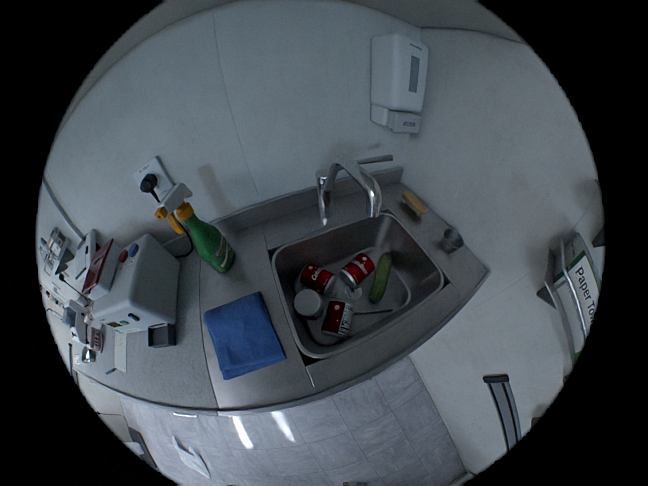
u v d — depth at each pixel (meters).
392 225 0.447
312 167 0.403
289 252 0.408
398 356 0.213
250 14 0.078
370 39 0.171
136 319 0.165
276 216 0.451
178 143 0.216
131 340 0.197
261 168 0.350
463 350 0.395
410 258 0.409
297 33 0.142
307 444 0.476
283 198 0.416
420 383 0.687
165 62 0.079
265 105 0.247
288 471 0.286
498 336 0.246
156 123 0.159
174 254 0.375
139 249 0.215
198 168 0.278
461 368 0.392
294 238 0.402
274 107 0.257
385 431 0.498
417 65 0.172
